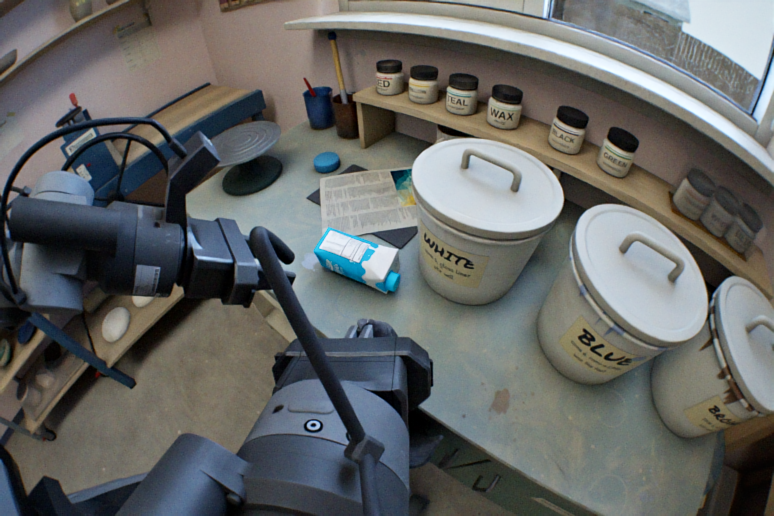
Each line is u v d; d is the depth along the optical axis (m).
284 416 0.124
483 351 0.446
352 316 0.497
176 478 0.074
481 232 0.343
